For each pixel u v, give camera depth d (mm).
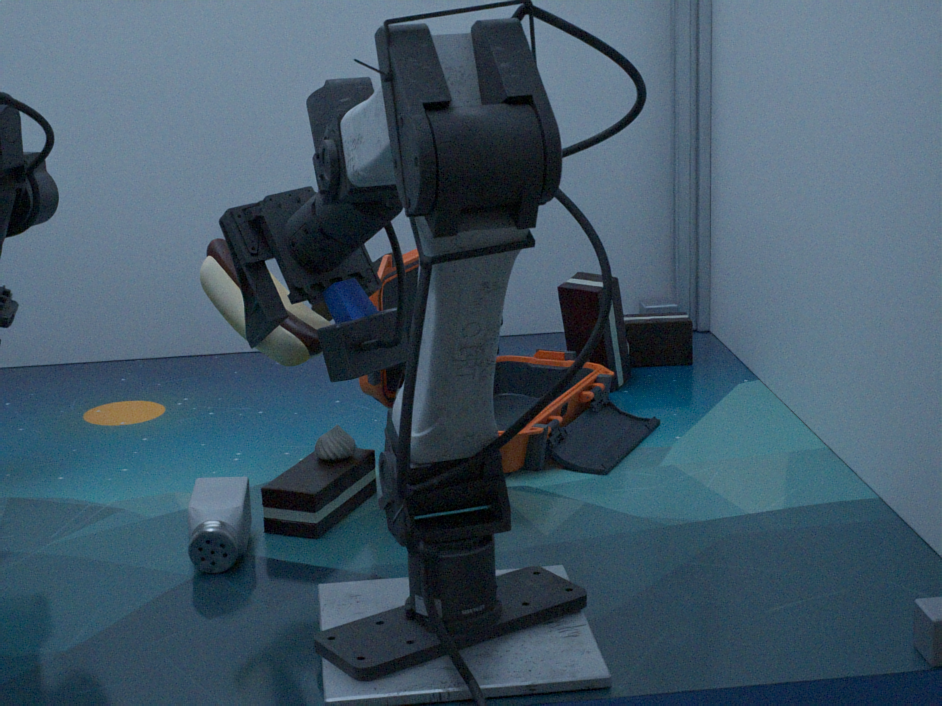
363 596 1232
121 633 1207
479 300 1035
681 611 1210
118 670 1148
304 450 1598
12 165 1438
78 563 1340
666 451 1558
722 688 1093
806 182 1568
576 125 1931
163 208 1900
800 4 1551
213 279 1429
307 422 1684
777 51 1634
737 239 1828
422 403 1092
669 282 1995
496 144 969
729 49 1810
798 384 1635
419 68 986
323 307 1441
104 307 1923
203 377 1860
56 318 1920
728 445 1568
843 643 1150
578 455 1537
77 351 1933
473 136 966
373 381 1510
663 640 1164
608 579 1271
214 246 1447
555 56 1906
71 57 1844
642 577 1273
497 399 1717
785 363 1675
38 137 1863
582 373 1697
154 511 1450
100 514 1447
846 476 1475
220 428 1675
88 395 1806
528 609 1175
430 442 1104
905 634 1160
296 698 1099
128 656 1169
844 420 1502
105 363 1932
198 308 1936
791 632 1170
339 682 1097
